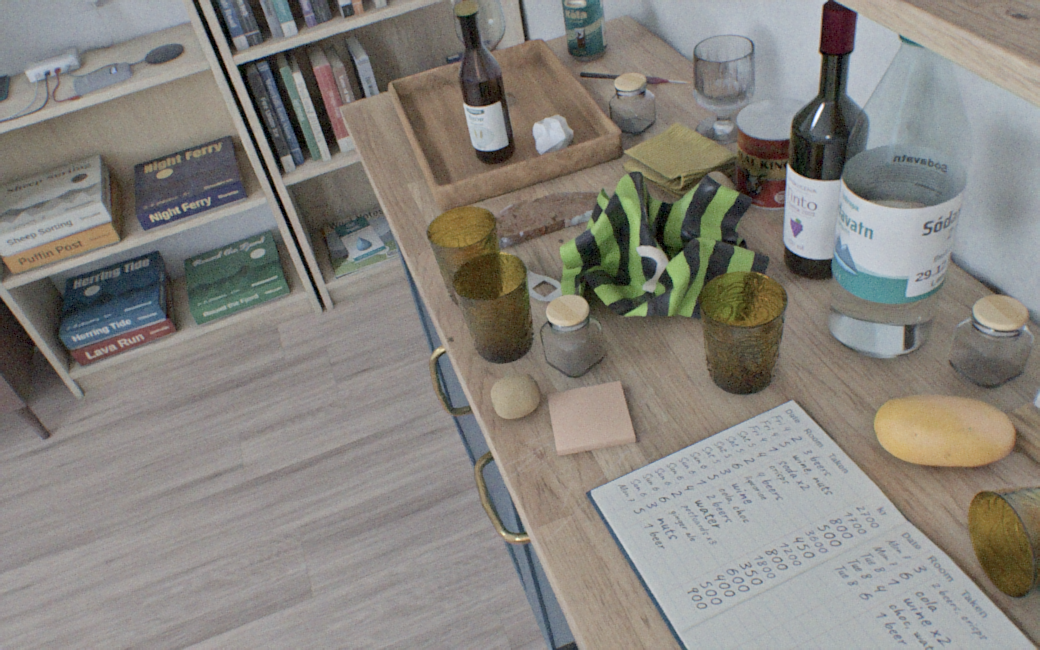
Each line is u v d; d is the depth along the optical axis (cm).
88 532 206.1
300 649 173.5
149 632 182.7
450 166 125.6
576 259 96.4
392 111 142.5
